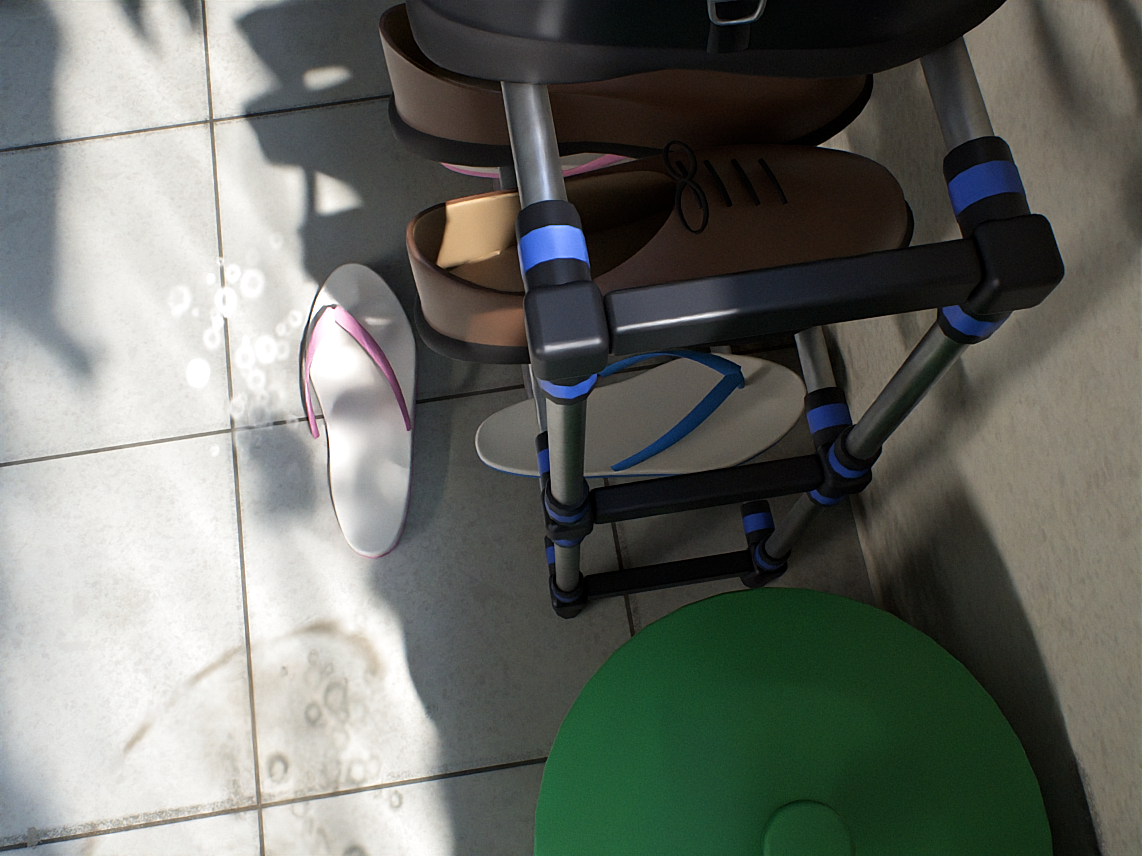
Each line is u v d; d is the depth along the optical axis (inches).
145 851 32.59
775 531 29.59
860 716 21.97
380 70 40.72
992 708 22.57
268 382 37.03
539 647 34.28
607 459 32.79
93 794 33.09
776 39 14.44
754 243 21.66
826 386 23.90
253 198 39.16
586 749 22.26
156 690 34.00
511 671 34.06
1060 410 21.11
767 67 14.88
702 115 23.56
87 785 33.17
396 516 35.04
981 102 15.16
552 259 14.28
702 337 14.53
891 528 31.95
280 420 36.62
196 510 35.72
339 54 40.95
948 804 21.48
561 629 34.44
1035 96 20.28
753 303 14.06
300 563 35.15
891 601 32.94
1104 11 17.75
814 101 24.10
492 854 32.46
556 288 14.09
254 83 40.61
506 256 23.92
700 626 23.02
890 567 32.56
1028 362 22.10
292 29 41.31
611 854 21.42
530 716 33.65
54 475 36.12
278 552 35.27
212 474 36.08
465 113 23.71
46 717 33.78
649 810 21.49
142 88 40.59
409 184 39.26
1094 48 18.18
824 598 23.28
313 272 38.25
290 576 35.03
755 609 23.14
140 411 36.77
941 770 21.72
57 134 40.03
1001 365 23.32
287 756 33.36
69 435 36.54
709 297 14.09
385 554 35.04
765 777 21.55
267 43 41.13
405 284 38.08
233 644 34.40
